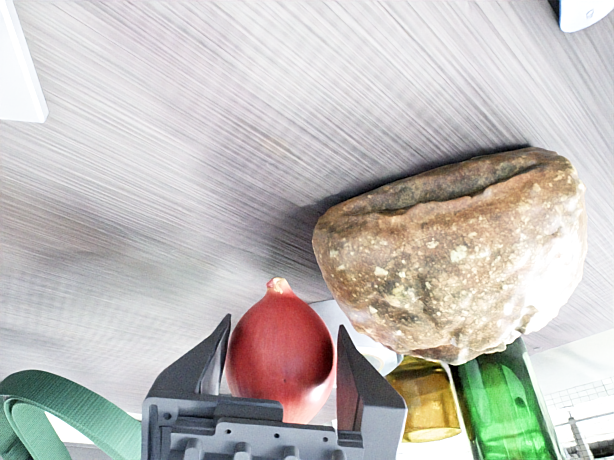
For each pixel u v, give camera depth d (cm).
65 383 35.0
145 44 19.7
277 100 22.6
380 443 20.8
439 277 24.2
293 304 27.7
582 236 24.5
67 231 29.7
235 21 19.1
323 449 18.6
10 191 26.3
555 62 22.0
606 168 28.7
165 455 19.9
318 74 21.5
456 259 24.0
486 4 19.4
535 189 23.4
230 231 31.0
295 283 37.5
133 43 19.6
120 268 33.7
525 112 24.4
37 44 19.3
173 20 18.9
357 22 19.6
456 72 22.0
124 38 19.4
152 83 21.3
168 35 19.4
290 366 25.1
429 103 23.4
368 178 27.7
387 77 22.0
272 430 18.3
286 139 24.7
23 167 24.9
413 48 20.8
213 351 23.0
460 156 26.8
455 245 24.1
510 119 24.8
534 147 25.7
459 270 24.0
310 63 21.0
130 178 26.2
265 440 18.4
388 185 27.2
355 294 27.0
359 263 26.0
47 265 32.7
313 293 39.1
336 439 18.5
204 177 26.6
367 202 27.2
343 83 22.1
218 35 19.6
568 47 21.4
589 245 36.2
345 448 18.6
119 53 19.9
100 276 34.4
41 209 27.8
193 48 20.0
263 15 19.0
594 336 236.2
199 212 29.1
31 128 22.8
